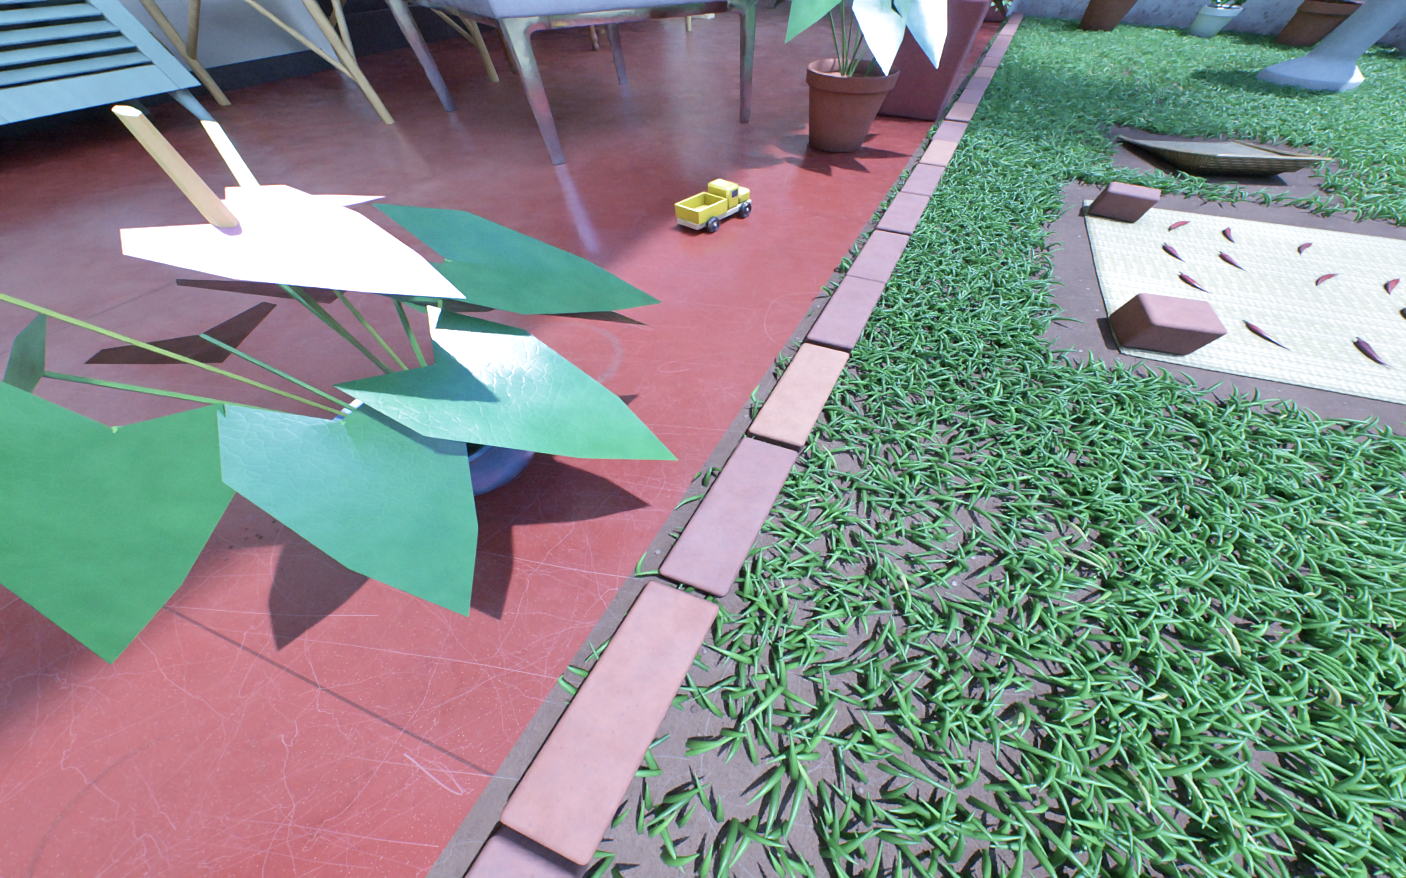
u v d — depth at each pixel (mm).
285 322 635
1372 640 373
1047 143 1159
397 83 1436
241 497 452
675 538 432
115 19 929
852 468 490
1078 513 458
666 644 342
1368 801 295
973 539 427
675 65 1665
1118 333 639
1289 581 410
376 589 395
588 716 311
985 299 665
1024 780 307
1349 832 289
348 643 366
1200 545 422
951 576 413
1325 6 1924
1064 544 436
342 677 350
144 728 327
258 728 328
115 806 299
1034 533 432
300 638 368
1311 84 1532
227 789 305
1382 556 423
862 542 419
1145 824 287
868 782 315
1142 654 369
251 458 223
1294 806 311
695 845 292
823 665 349
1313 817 301
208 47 1280
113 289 679
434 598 261
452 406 248
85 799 301
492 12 753
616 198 918
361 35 1623
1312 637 380
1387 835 285
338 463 240
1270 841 299
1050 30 2178
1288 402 557
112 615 226
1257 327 658
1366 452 506
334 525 238
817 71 953
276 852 286
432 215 266
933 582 400
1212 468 499
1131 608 386
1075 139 1153
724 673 357
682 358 602
